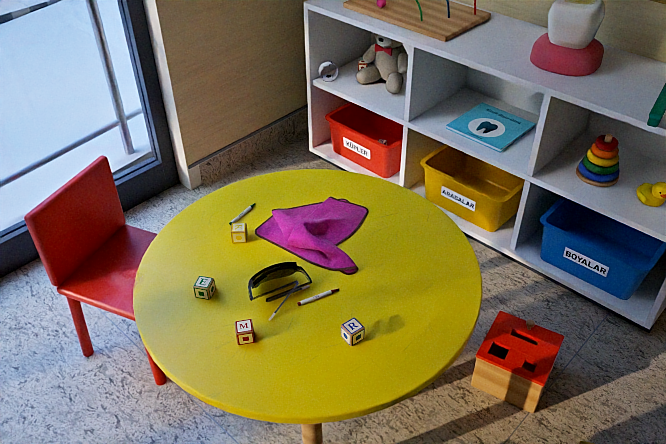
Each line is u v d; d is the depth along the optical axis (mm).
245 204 1527
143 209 2256
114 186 1681
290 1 2292
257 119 2435
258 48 2277
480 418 1587
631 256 1920
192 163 2285
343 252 1358
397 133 2432
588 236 1993
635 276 1706
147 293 1301
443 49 1771
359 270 1346
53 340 1796
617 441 1533
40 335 1811
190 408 1618
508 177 2158
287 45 2379
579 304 1880
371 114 2477
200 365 1158
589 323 1823
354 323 1187
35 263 2044
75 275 1615
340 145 2329
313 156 2506
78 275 1615
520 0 1936
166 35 1969
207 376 1139
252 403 1094
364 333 1191
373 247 1402
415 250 1393
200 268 1356
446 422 1579
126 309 1522
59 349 1771
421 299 1279
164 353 1180
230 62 2209
